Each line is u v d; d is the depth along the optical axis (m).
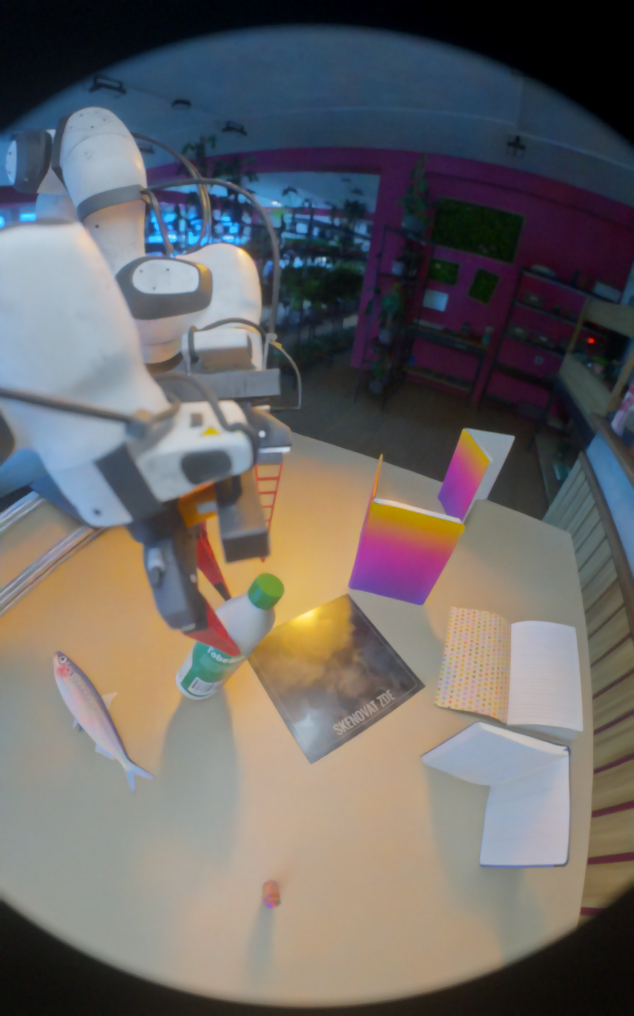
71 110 1.576
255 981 0.199
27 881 0.229
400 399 3.898
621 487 0.934
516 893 0.273
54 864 0.256
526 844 0.256
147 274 0.300
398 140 2.480
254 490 0.238
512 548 0.789
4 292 0.105
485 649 0.552
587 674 0.533
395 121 2.042
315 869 0.310
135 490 0.186
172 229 4.925
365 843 0.338
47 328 0.122
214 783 0.381
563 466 2.590
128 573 0.622
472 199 2.877
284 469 0.932
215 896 0.273
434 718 0.476
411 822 0.359
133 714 0.433
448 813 0.367
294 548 0.721
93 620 0.536
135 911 0.240
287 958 0.224
